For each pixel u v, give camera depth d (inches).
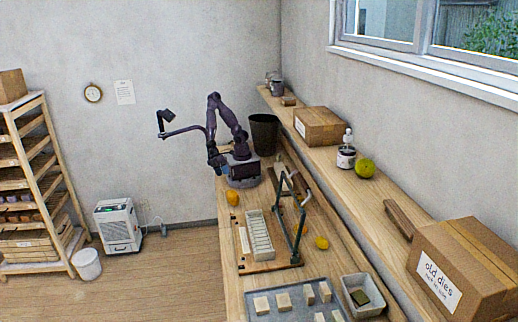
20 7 75.59
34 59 82.26
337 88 55.47
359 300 44.42
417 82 33.12
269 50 93.68
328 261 53.47
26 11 76.40
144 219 111.66
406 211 34.04
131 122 95.71
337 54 53.61
